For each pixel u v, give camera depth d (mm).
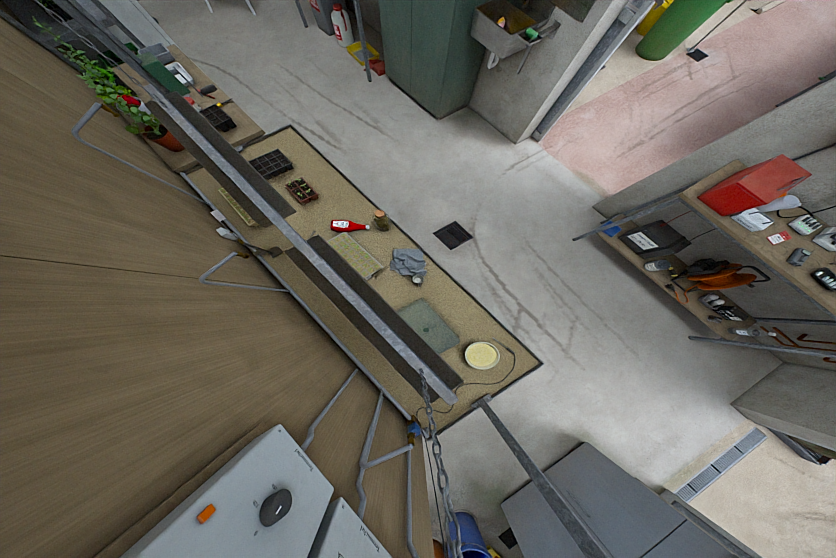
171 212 863
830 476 1697
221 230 811
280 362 670
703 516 1441
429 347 523
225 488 275
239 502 275
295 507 319
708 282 1582
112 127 1056
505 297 1906
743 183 1015
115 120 1154
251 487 297
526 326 1864
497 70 1796
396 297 1107
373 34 2401
